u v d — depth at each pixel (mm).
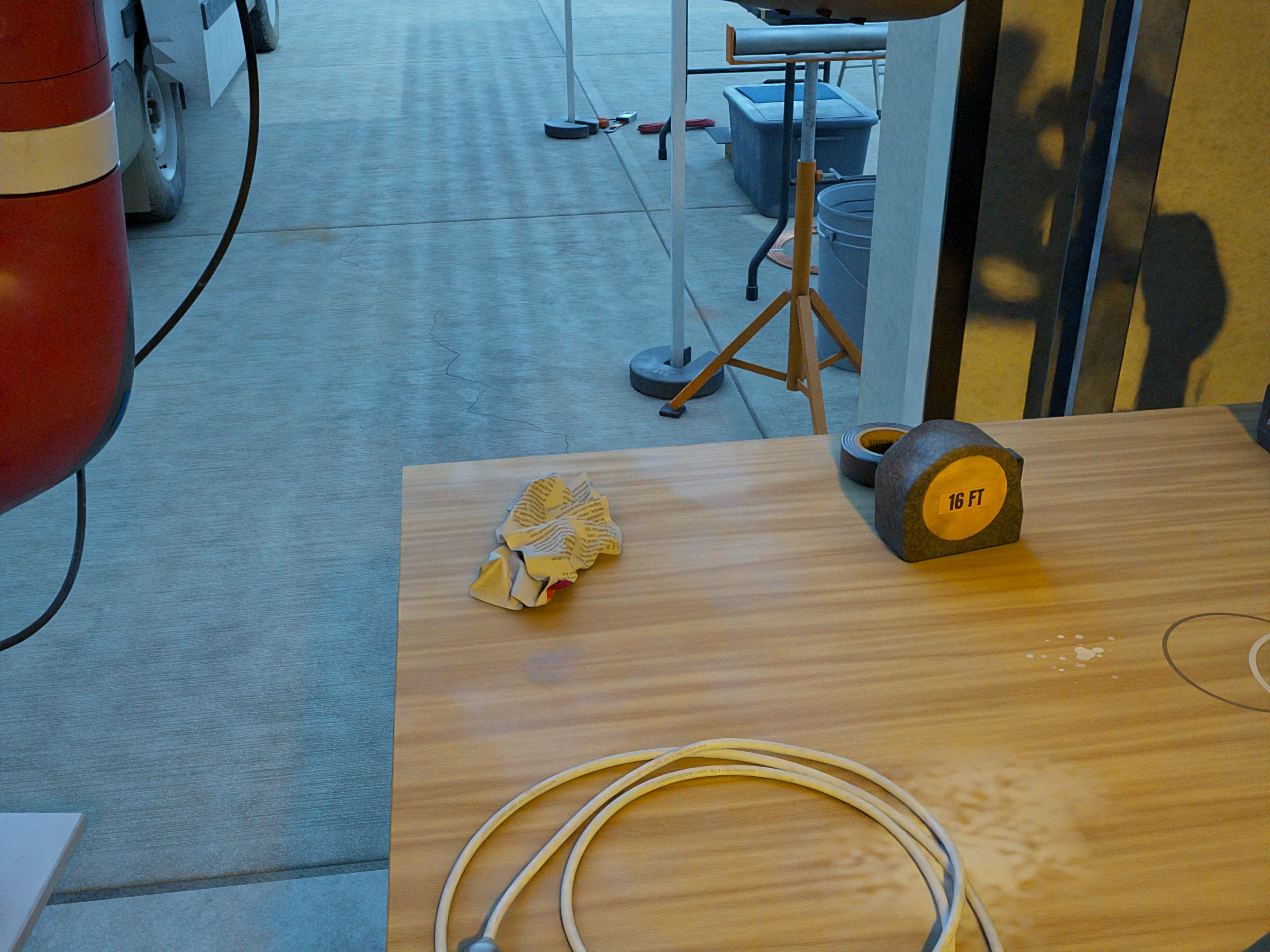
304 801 1674
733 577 712
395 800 558
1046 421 880
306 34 7001
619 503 787
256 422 2684
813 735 592
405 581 712
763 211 3909
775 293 3325
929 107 1103
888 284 1247
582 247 3678
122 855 1591
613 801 549
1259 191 1092
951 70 1020
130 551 2233
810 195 2362
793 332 2492
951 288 1091
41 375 632
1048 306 1116
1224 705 607
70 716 1833
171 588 2127
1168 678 626
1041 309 1116
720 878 516
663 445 2566
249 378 2886
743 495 794
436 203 4089
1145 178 959
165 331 722
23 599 2103
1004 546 737
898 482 707
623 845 532
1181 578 705
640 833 538
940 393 1138
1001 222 1072
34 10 574
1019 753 579
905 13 402
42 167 608
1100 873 515
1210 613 674
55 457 656
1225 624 666
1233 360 1168
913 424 1174
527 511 753
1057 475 811
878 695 618
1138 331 1140
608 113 5189
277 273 3515
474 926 495
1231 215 1099
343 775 1717
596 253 3629
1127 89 925
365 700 1859
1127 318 1015
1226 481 802
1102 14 1001
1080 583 702
